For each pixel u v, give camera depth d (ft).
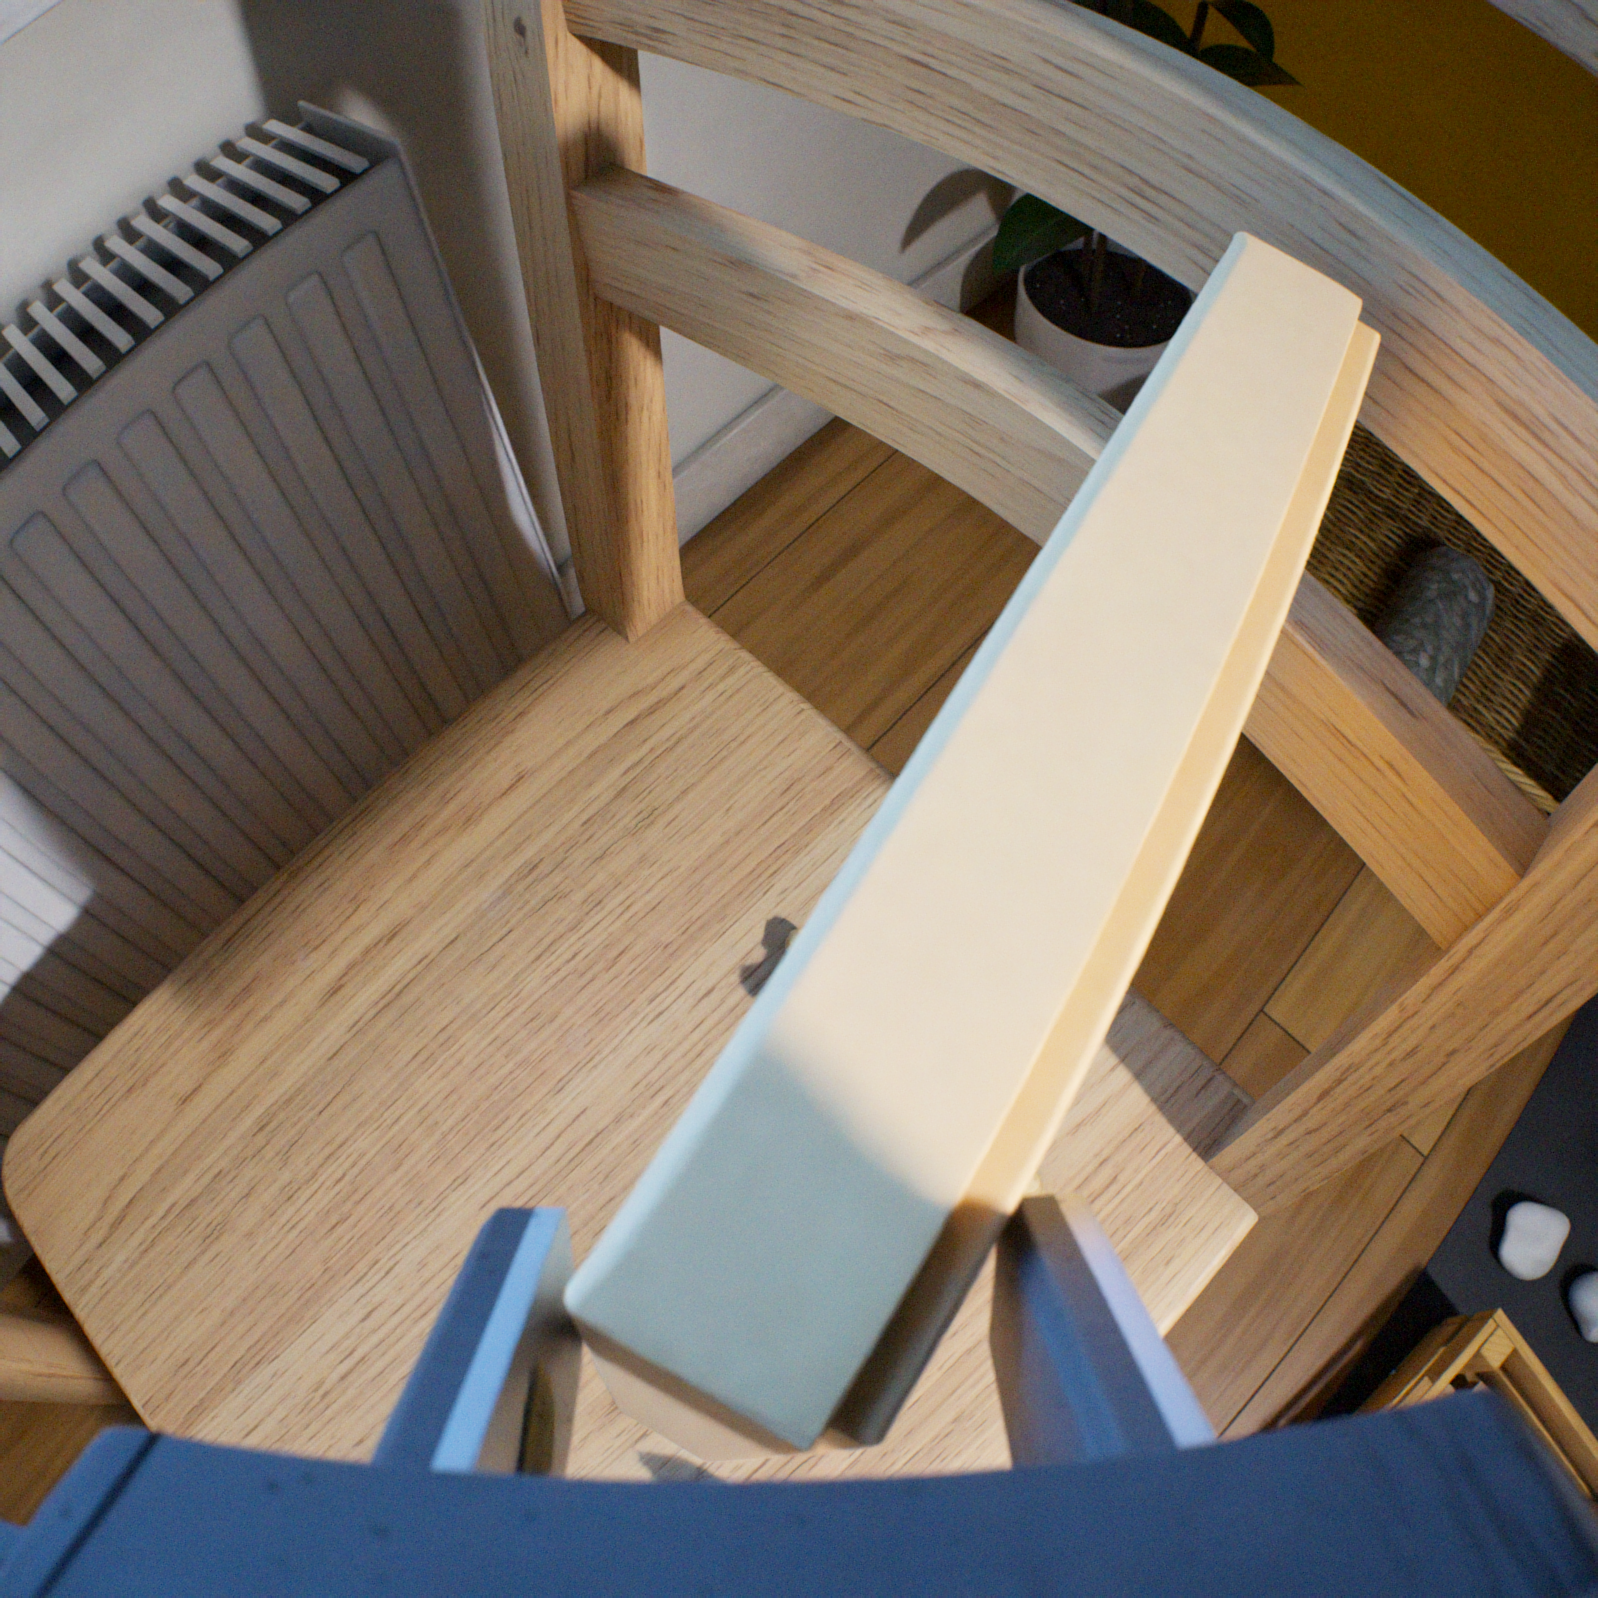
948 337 1.045
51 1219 1.660
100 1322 1.598
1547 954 0.832
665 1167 0.372
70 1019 2.327
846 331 1.098
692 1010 1.703
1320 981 3.135
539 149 1.141
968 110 0.814
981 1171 0.389
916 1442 1.474
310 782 2.497
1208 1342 2.836
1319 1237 2.896
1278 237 0.689
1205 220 0.733
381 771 2.669
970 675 0.459
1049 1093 0.402
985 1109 0.385
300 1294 1.600
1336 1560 0.182
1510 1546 0.172
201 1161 1.679
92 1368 2.168
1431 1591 0.167
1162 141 0.704
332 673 2.356
